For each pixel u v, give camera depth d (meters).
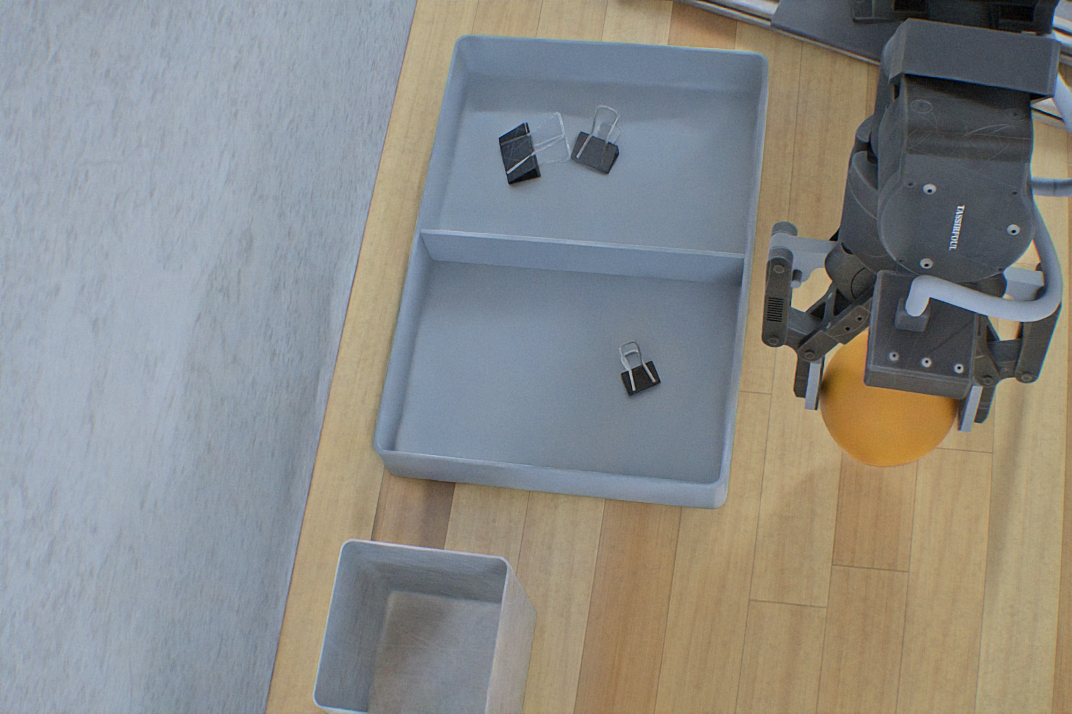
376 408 0.861
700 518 0.811
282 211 0.996
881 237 0.546
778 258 0.670
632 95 0.915
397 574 0.779
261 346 0.981
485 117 0.922
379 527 0.834
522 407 0.846
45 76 0.664
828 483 0.809
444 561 0.736
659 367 0.844
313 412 1.099
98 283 0.742
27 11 0.640
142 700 0.834
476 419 0.847
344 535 0.835
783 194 0.879
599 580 0.806
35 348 0.683
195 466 0.889
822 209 0.872
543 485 0.814
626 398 0.840
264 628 1.031
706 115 0.902
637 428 0.833
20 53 0.639
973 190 0.520
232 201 0.908
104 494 0.769
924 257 0.548
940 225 0.535
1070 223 0.847
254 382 0.975
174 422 0.853
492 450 0.839
